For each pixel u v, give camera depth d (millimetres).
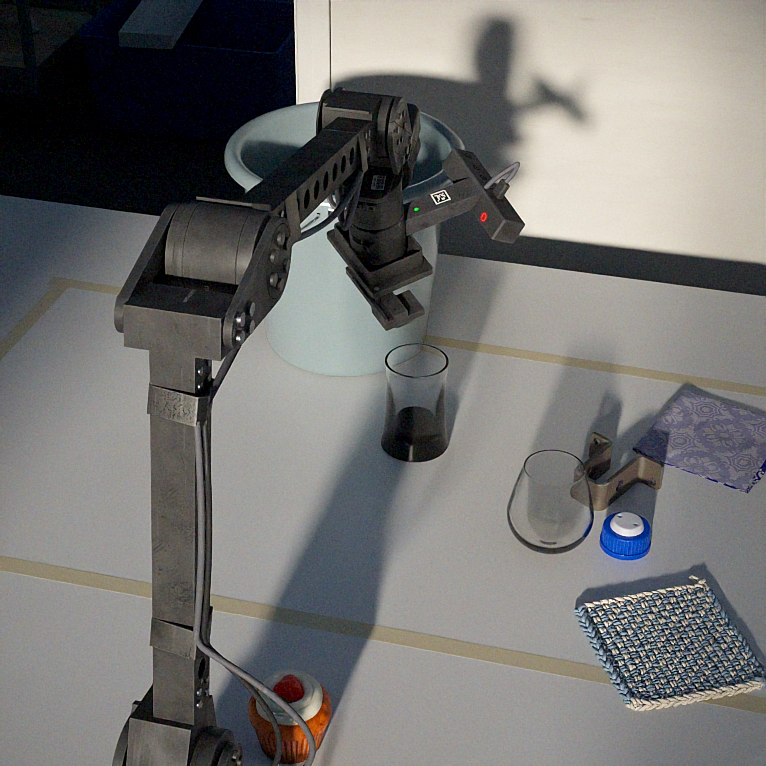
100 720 1386
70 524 1623
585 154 2192
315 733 1320
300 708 1316
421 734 1376
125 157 4034
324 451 1739
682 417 1794
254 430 1773
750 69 2071
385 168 1467
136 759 1111
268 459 1725
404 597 1531
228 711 1397
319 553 1587
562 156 2202
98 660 1451
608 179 2205
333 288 1774
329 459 1726
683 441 1756
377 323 1815
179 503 1033
